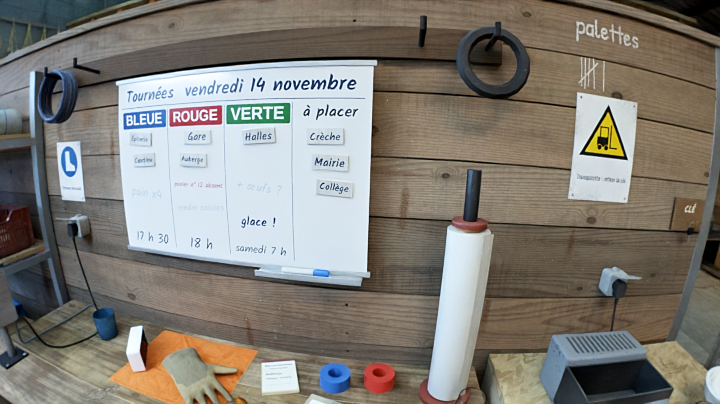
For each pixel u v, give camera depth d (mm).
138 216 894
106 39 833
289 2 766
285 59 783
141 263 984
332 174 803
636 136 736
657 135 726
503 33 655
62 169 949
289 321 958
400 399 794
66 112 819
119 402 645
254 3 774
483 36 665
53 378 643
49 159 954
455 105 781
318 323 948
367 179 796
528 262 844
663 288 812
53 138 933
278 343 983
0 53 1907
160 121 822
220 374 833
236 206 848
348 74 748
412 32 733
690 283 795
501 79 754
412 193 838
